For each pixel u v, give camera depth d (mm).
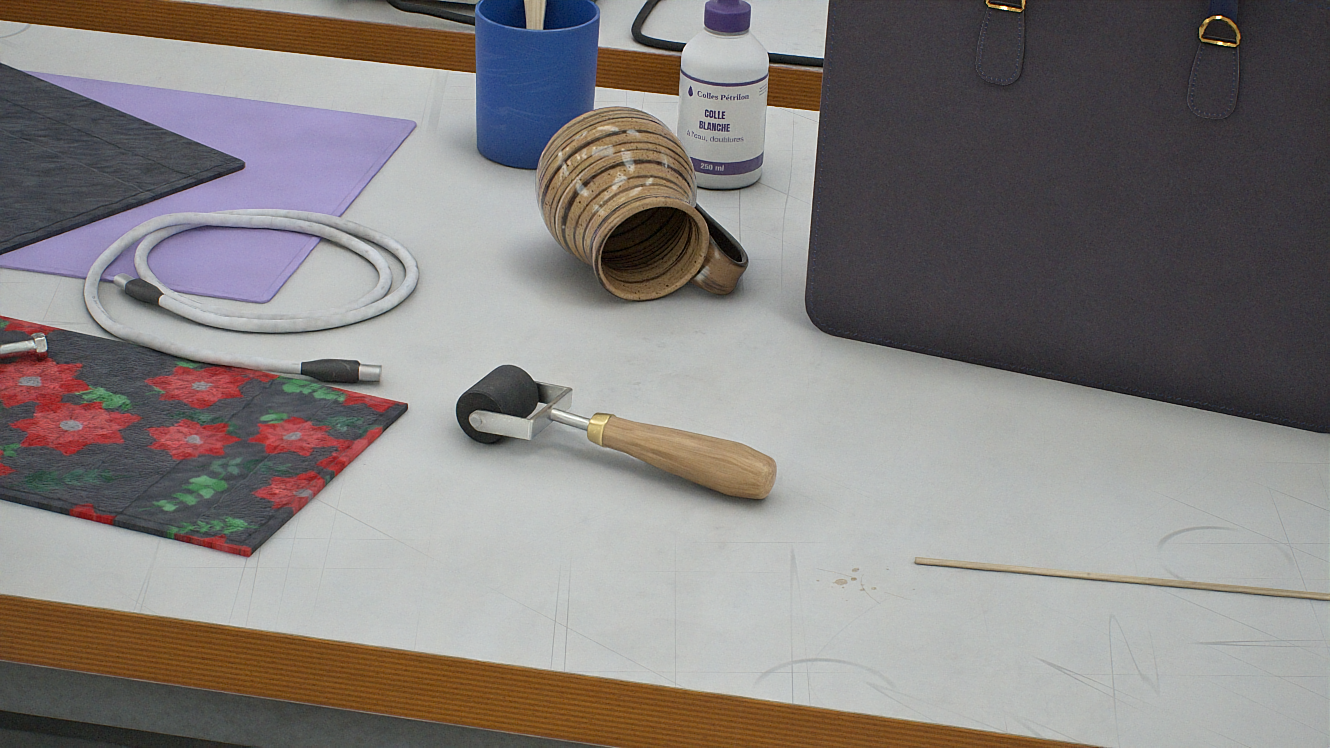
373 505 1794
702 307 2045
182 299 2004
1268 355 1919
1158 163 1899
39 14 2530
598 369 1959
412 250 2104
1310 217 1881
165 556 1734
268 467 1820
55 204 2129
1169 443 1905
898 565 1760
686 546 1769
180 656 1685
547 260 2099
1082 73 1895
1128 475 1867
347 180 2197
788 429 1899
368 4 2515
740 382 1952
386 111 2318
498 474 1833
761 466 1804
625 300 2049
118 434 1847
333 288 2046
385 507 1793
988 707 1634
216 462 1822
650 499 1815
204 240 2098
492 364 1959
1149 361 1946
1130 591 1746
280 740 1713
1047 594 1739
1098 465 1876
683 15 2524
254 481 1804
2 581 1702
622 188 2021
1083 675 1666
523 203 2180
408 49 2484
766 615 1706
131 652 1690
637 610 1705
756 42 2194
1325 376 1911
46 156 2201
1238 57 1862
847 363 1982
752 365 1974
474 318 2016
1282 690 1662
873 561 1763
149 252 2078
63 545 1739
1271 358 1919
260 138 2257
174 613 1681
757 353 1989
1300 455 1899
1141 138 1896
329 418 1876
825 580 1742
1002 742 1615
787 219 2176
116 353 1940
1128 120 1894
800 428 1901
